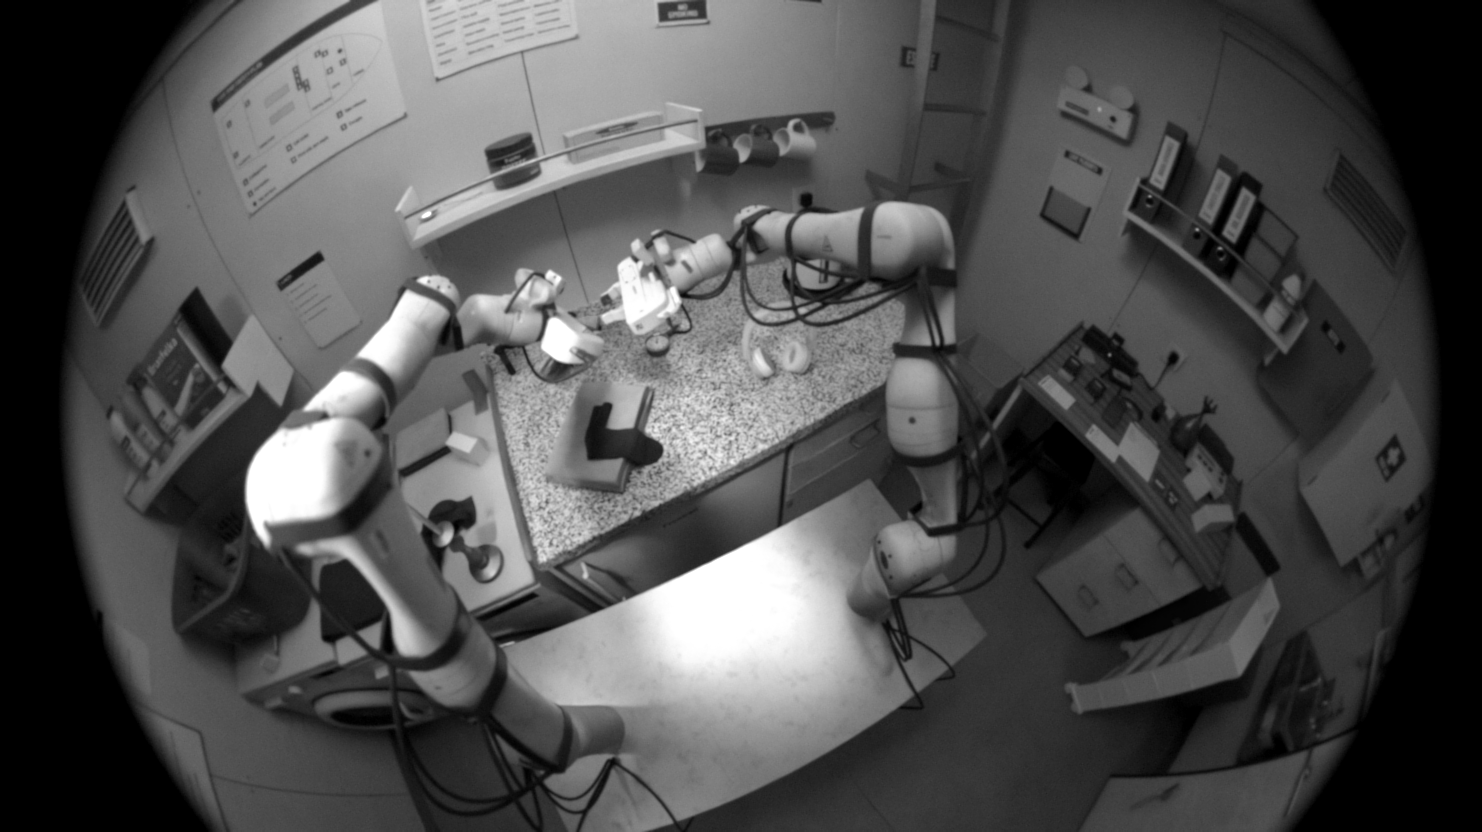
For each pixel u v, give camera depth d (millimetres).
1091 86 815
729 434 846
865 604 671
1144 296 1027
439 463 852
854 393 913
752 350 1007
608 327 1080
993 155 1331
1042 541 1535
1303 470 477
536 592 714
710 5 651
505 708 281
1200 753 517
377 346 281
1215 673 452
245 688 313
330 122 381
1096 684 928
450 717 1050
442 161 602
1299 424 482
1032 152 1174
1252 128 369
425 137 545
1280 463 605
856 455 1232
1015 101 1108
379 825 457
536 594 718
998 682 1172
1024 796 833
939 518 513
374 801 531
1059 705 1052
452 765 912
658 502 747
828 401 899
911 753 1045
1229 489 787
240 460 557
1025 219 1357
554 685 633
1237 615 510
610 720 548
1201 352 873
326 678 502
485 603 647
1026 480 1747
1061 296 1364
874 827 867
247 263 392
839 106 1016
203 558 379
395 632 210
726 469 795
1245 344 691
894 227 391
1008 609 1360
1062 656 1186
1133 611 937
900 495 1739
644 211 966
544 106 653
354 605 570
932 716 1128
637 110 770
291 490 137
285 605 467
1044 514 1621
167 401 249
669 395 917
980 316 1801
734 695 641
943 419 450
